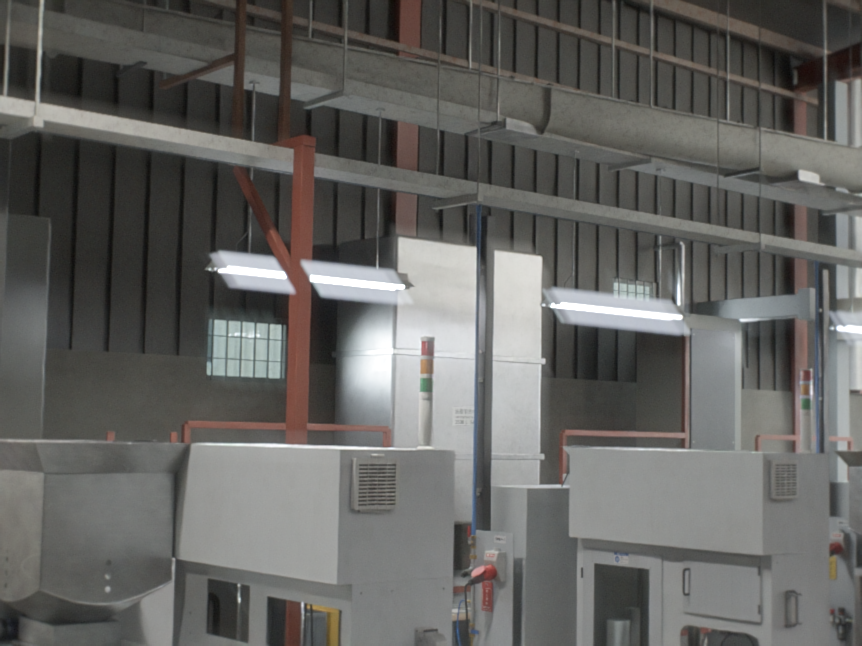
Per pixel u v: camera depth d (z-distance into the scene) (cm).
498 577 691.8
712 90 1264.7
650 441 1126.1
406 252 919.3
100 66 863.9
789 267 1331.8
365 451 433.1
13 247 753.6
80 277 844.8
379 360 918.6
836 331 1286.2
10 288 751.3
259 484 460.6
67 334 839.9
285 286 946.7
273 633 532.0
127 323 866.7
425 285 928.7
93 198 856.0
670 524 602.3
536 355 993.9
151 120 885.4
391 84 762.9
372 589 432.0
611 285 1164.3
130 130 564.1
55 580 469.4
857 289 1349.4
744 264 1282.4
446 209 1043.7
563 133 837.5
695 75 1249.6
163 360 877.5
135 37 652.4
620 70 1182.6
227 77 705.2
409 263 920.5
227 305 915.5
